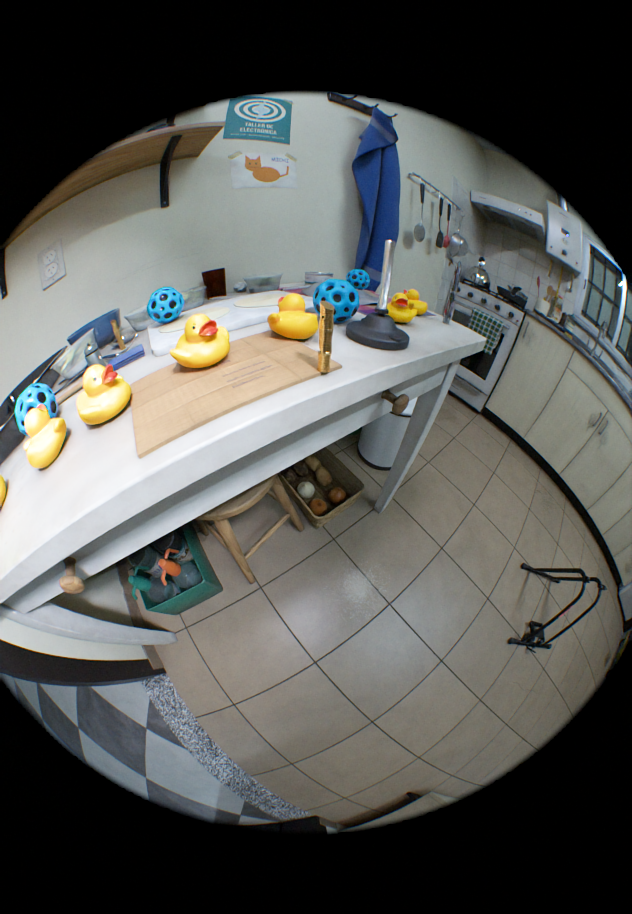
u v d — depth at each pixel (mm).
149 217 231
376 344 222
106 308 341
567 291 470
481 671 441
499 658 452
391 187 322
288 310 212
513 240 587
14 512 87
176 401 160
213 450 143
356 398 201
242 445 156
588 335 498
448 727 305
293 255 533
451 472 1058
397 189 326
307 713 441
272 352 208
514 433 1200
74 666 172
